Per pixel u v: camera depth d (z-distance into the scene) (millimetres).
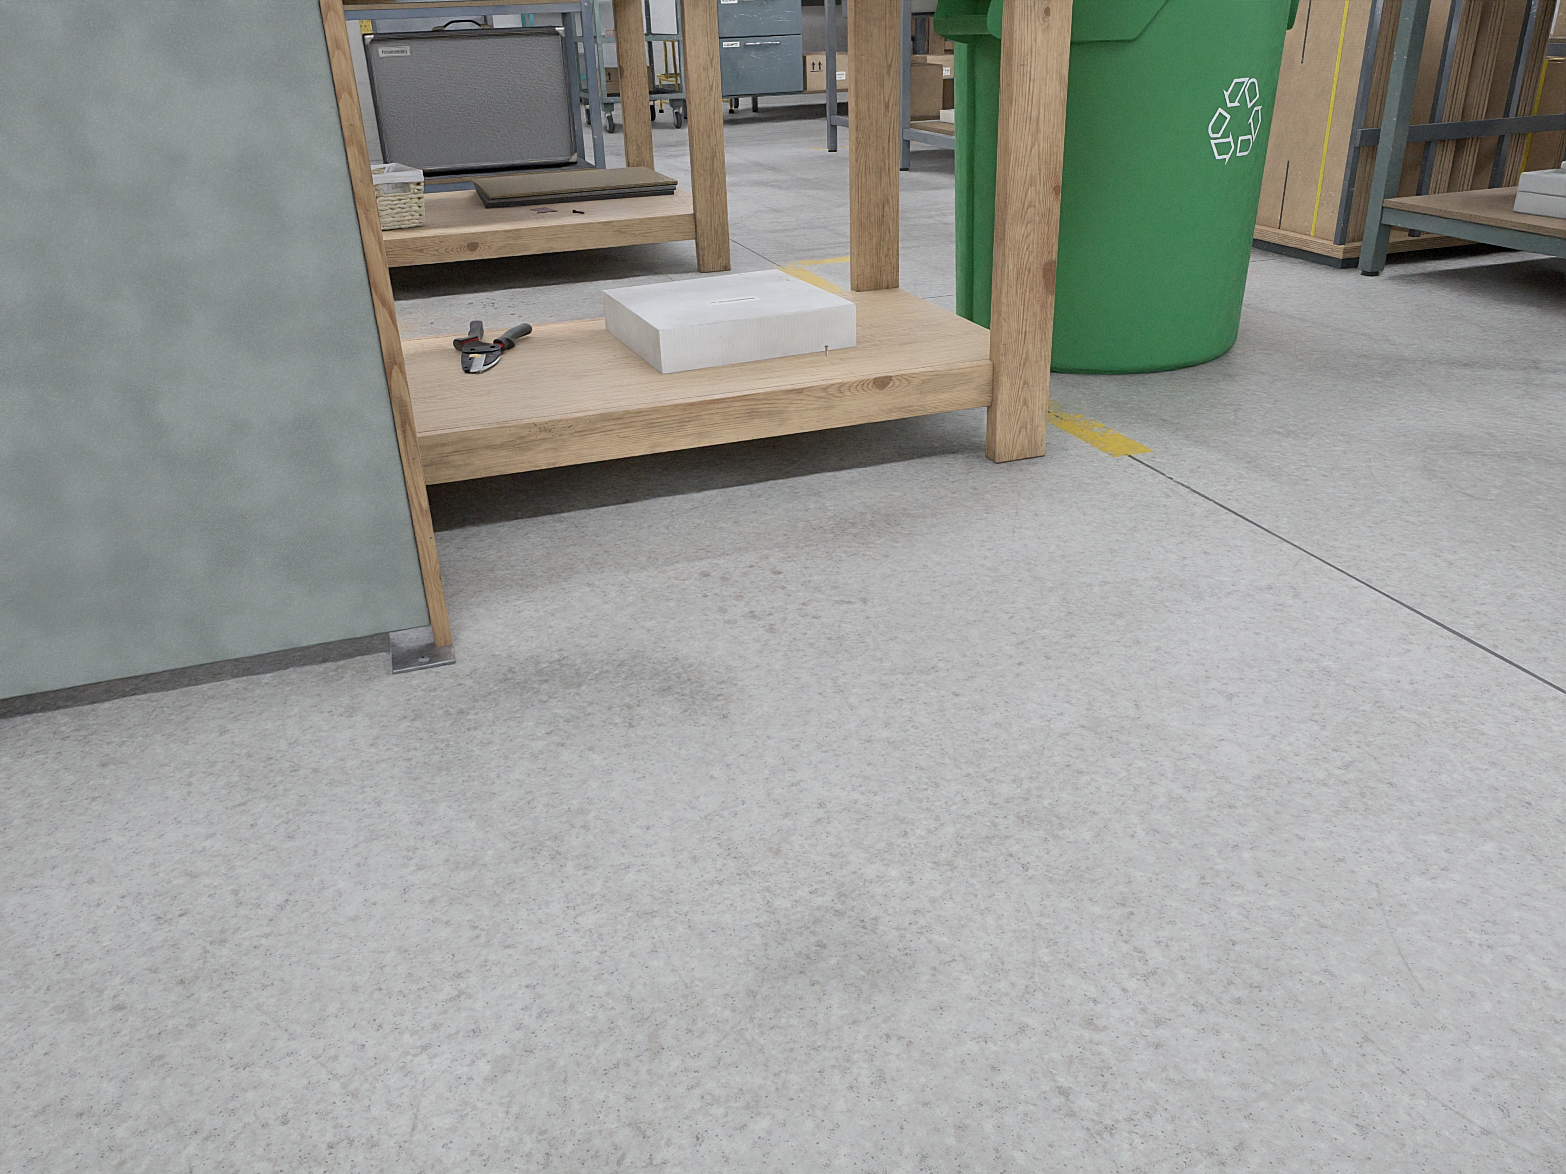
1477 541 1593
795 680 1326
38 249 1133
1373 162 3071
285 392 1253
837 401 1806
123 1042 885
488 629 1461
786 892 1010
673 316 1910
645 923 981
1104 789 1125
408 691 1333
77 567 1256
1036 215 1769
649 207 3439
